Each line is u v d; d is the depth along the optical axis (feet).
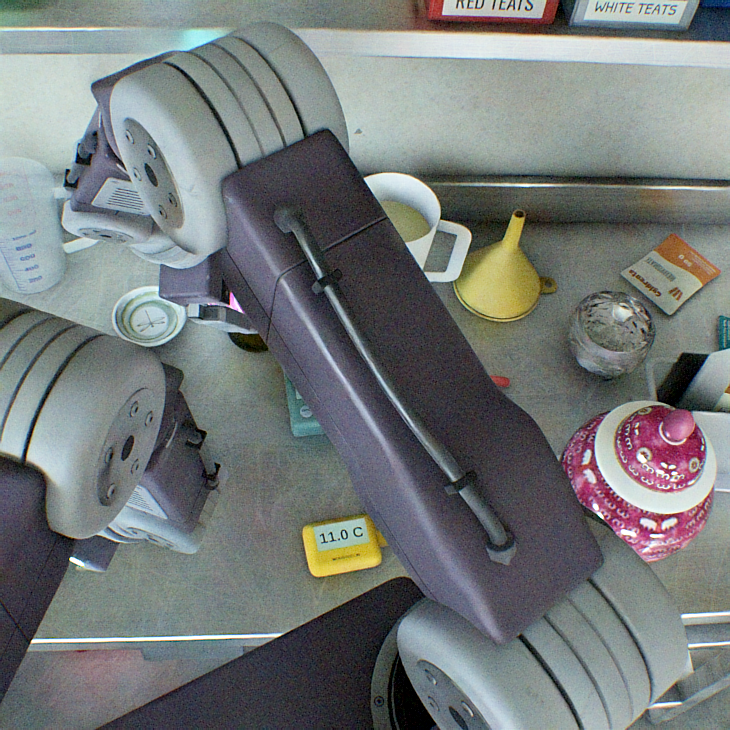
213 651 3.685
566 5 2.670
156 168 1.325
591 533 1.319
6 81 3.601
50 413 1.169
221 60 1.296
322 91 1.323
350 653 1.739
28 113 3.749
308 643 1.745
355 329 1.243
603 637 1.273
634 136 4.062
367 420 1.252
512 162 4.165
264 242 1.260
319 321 1.256
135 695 5.286
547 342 4.045
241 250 1.318
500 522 1.248
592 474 2.970
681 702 5.459
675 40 2.665
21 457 1.175
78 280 4.060
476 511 1.213
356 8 2.634
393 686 1.673
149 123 1.262
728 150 4.163
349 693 1.698
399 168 4.160
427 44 2.633
